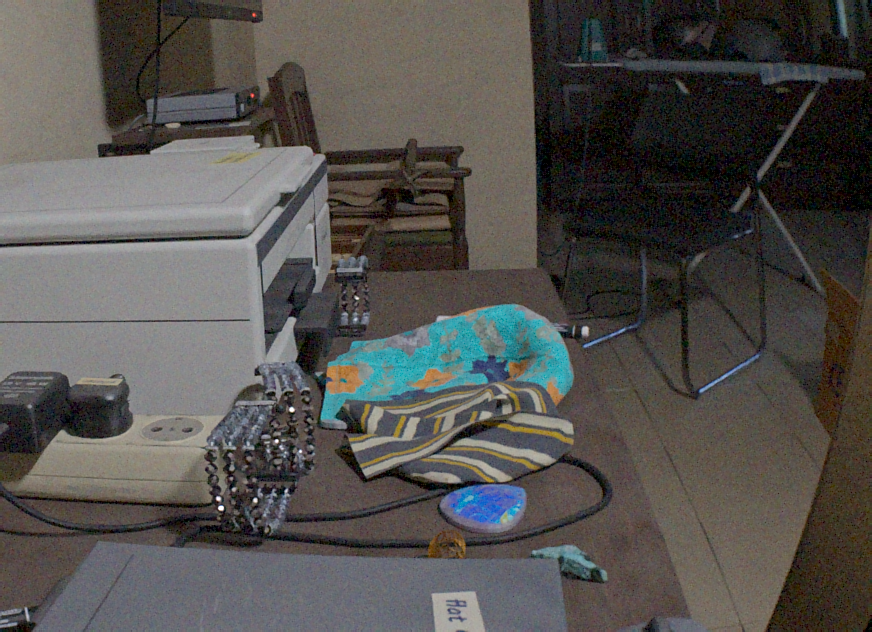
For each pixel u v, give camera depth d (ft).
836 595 1.265
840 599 1.235
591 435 1.861
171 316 2.003
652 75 15.261
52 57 4.593
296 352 2.395
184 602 1.297
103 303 2.035
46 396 1.787
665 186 15.659
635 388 8.221
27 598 1.476
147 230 1.971
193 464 1.724
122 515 1.745
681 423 7.325
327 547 1.562
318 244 2.977
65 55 4.760
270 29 9.901
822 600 1.336
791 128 9.879
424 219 8.346
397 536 1.571
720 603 4.749
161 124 5.323
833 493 1.423
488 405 1.888
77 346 2.076
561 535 1.494
